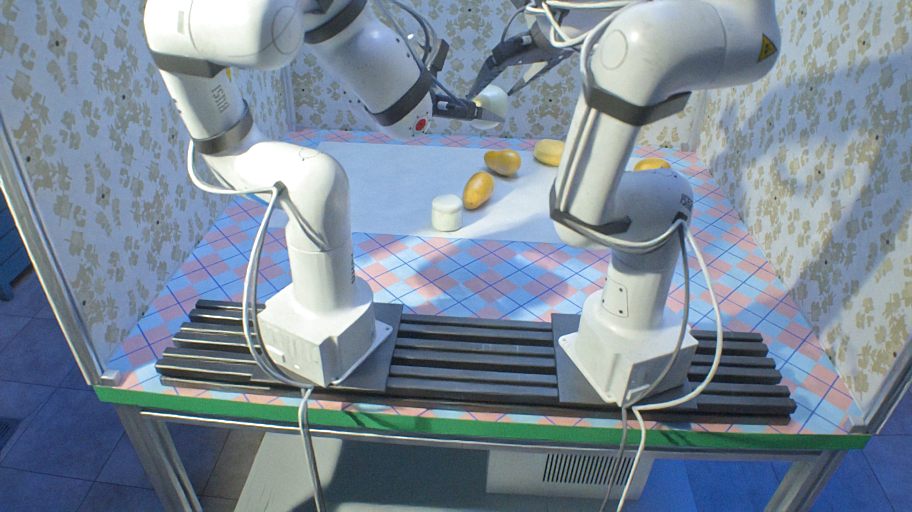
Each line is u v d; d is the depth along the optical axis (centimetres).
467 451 144.4
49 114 67.0
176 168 99.0
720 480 163.4
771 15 48.1
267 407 77.4
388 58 61.8
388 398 76.4
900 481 160.6
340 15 58.1
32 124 64.2
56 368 193.5
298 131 156.1
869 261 77.5
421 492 134.2
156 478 91.6
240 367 76.9
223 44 50.6
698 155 148.9
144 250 90.5
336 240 68.8
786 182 102.7
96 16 74.0
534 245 111.3
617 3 58.6
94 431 172.0
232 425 81.8
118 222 83.1
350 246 72.0
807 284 93.8
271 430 81.6
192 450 168.5
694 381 79.5
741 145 122.8
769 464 167.8
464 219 118.7
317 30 58.9
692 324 92.6
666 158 147.4
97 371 76.5
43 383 187.2
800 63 98.4
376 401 76.8
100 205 78.5
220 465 164.6
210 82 60.9
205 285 98.3
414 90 66.6
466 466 140.6
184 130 100.8
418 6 137.8
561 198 57.7
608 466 126.2
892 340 71.3
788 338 89.9
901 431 176.9
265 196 66.7
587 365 75.7
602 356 71.8
